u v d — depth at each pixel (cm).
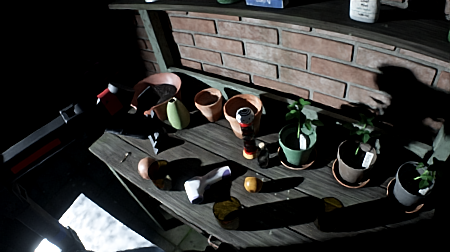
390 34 45.7
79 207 86.6
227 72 110.6
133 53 144.0
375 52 67.1
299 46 81.7
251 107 96.9
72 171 213.4
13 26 279.9
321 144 89.1
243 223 74.8
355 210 70.6
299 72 88.9
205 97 106.1
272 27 83.3
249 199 79.8
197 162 93.1
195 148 97.7
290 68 90.6
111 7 92.8
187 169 91.7
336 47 73.9
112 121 57.7
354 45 70.5
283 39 83.4
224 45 100.5
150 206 143.8
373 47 67.1
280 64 92.4
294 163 83.4
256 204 78.3
